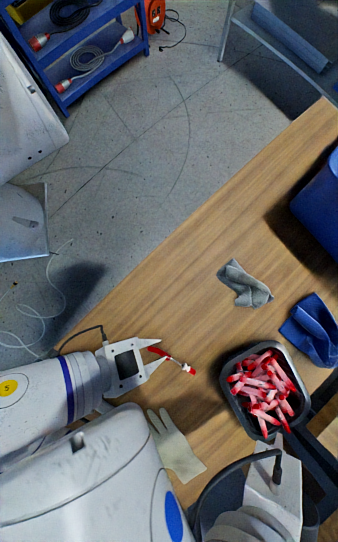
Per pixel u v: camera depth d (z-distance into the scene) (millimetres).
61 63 1151
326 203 314
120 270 1219
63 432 247
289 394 394
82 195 1236
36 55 871
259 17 943
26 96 178
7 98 166
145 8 1057
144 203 1235
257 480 152
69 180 1240
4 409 159
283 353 353
